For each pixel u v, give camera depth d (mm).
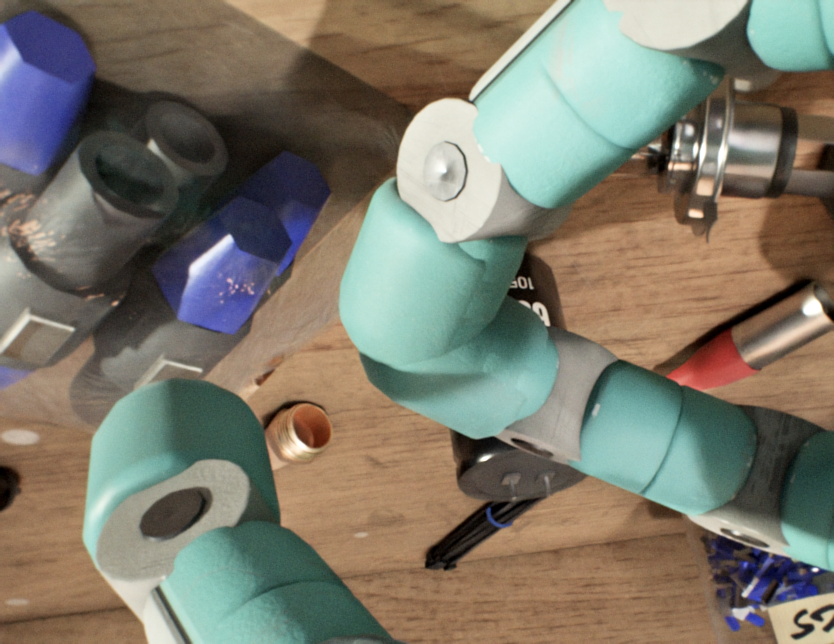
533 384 136
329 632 80
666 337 322
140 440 108
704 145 182
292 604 83
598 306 294
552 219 124
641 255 271
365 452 370
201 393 119
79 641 499
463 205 114
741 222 264
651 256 273
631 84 98
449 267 120
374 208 124
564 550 547
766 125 189
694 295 298
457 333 127
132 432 111
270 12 174
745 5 86
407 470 395
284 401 319
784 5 85
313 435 331
